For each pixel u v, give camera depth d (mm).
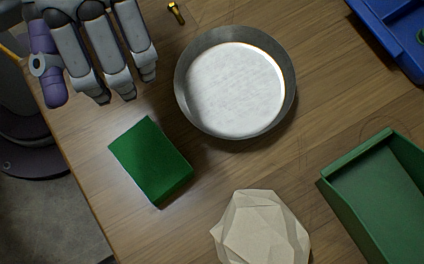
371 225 575
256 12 653
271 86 611
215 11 655
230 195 593
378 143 598
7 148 1648
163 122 618
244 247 492
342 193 586
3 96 1388
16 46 1303
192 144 610
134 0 335
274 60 619
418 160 546
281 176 597
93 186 599
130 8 334
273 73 616
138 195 595
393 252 567
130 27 341
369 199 583
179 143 610
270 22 649
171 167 562
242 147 607
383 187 586
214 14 654
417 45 632
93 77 351
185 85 614
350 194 585
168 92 628
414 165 562
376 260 530
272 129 612
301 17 650
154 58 361
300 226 521
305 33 644
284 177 596
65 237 1614
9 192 1657
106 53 342
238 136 596
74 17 328
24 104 1481
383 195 584
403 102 617
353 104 618
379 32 598
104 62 346
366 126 610
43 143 1612
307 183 594
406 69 613
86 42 648
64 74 637
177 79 594
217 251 538
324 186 559
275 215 503
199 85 614
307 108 618
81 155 610
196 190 595
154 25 652
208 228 583
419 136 605
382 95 620
